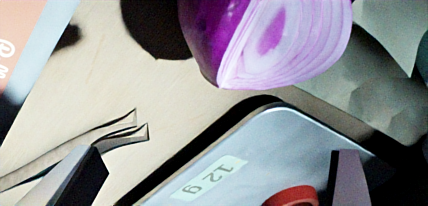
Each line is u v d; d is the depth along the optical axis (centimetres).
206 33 14.8
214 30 14.4
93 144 28.0
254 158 29.7
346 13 13.7
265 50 16.6
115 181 34.4
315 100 27.1
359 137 31.6
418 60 19.1
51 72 23.6
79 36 21.4
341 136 28.0
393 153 34.4
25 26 12.0
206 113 27.8
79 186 13.0
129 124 26.6
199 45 15.8
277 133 27.1
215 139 30.5
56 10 11.6
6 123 16.0
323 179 33.6
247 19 14.3
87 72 23.8
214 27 14.3
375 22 18.2
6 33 12.1
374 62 19.9
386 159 32.3
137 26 21.1
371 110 24.5
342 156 8.9
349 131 30.7
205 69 17.2
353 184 8.2
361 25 17.4
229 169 30.7
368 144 32.6
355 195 8.0
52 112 26.5
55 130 28.1
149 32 21.5
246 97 26.5
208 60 15.9
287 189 34.3
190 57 23.2
